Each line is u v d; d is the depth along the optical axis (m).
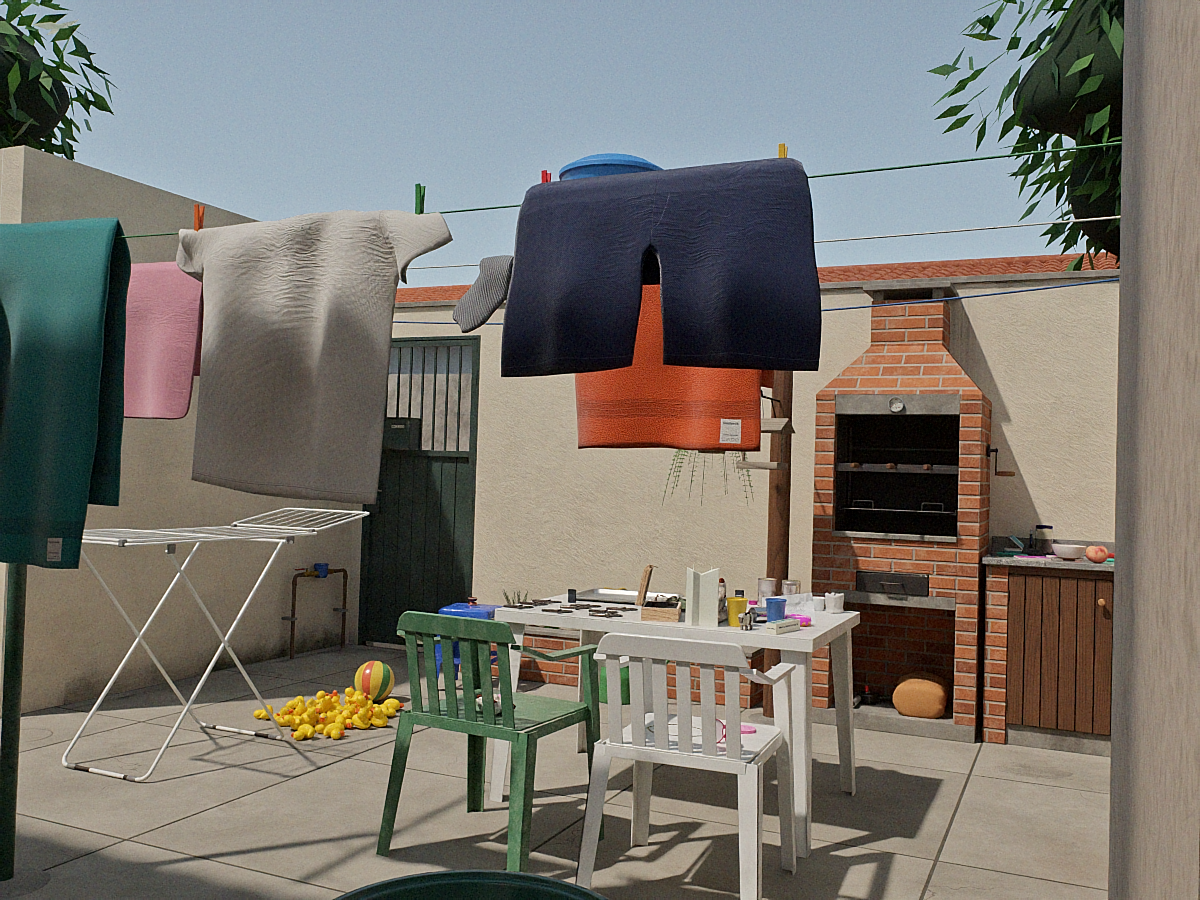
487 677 3.191
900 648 5.606
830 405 5.306
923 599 5.086
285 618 6.584
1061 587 4.882
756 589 6.026
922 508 5.206
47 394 2.327
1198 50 0.069
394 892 1.468
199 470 2.170
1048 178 9.592
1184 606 0.071
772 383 2.169
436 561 6.963
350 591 7.210
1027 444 5.456
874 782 4.283
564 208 1.811
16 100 9.333
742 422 2.117
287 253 2.037
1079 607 4.847
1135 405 0.144
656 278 1.785
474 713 3.238
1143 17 0.142
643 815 3.474
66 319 2.301
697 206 1.707
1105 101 8.208
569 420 6.561
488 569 6.764
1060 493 5.383
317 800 3.840
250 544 6.342
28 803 3.711
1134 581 0.138
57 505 2.278
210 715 5.063
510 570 6.697
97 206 5.320
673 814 3.810
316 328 2.038
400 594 7.072
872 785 4.240
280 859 3.261
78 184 5.218
